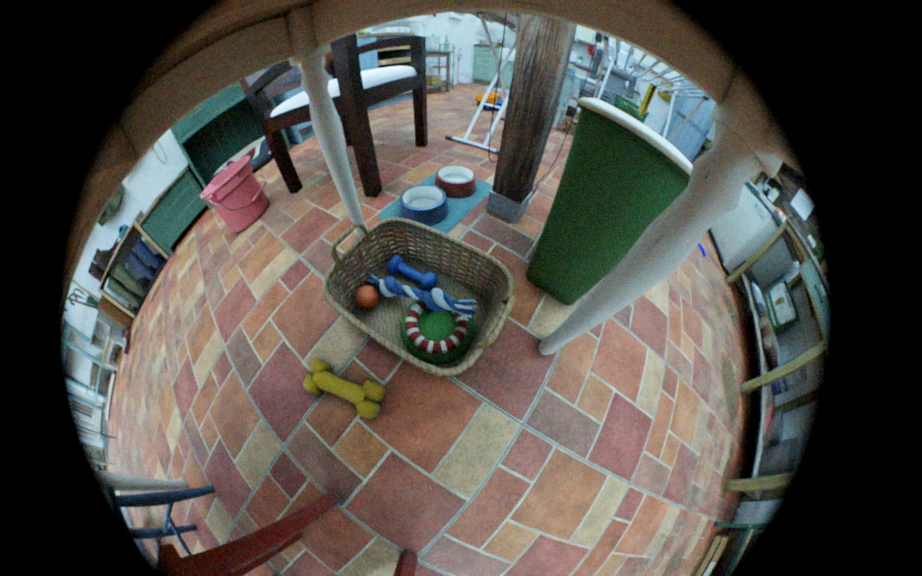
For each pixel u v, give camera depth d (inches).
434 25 50.10
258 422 17.11
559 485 15.52
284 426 17.34
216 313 22.65
